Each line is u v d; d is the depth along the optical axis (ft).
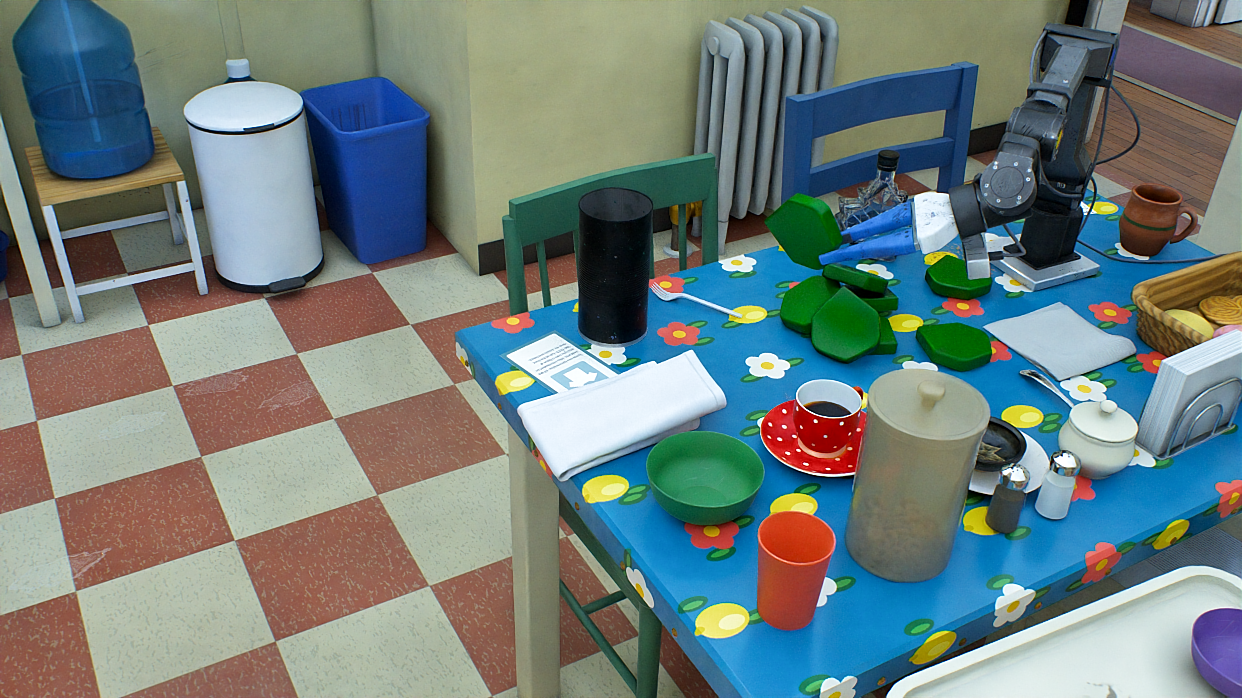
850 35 11.483
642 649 5.620
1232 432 4.891
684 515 4.193
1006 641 3.821
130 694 6.668
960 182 7.139
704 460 4.521
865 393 5.049
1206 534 5.859
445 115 10.407
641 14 10.159
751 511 4.391
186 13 10.682
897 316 5.587
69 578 7.409
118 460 8.389
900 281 5.867
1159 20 17.686
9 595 7.274
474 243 10.612
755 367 5.192
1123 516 4.428
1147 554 4.440
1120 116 14.417
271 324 9.940
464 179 10.402
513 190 10.435
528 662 6.361
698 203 10.956
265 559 7.600
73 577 7.417
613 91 10.426
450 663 6.923
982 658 3.758
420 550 7.711
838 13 11.263
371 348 9.680
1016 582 4.118
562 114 10.281
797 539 3.938
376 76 11.917
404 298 10.355
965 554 4.230
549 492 5.733
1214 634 3.867
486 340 5.312
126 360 9.434
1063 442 4.595
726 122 10.389
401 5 10.689
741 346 5.331
